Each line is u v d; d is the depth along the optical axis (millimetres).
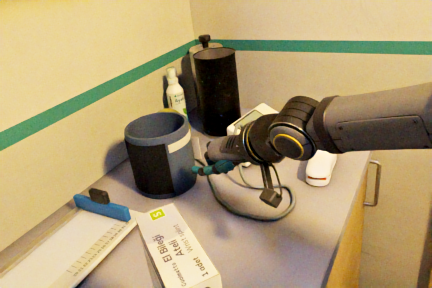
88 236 629
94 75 772
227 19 995
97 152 806
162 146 668
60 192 736
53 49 681
